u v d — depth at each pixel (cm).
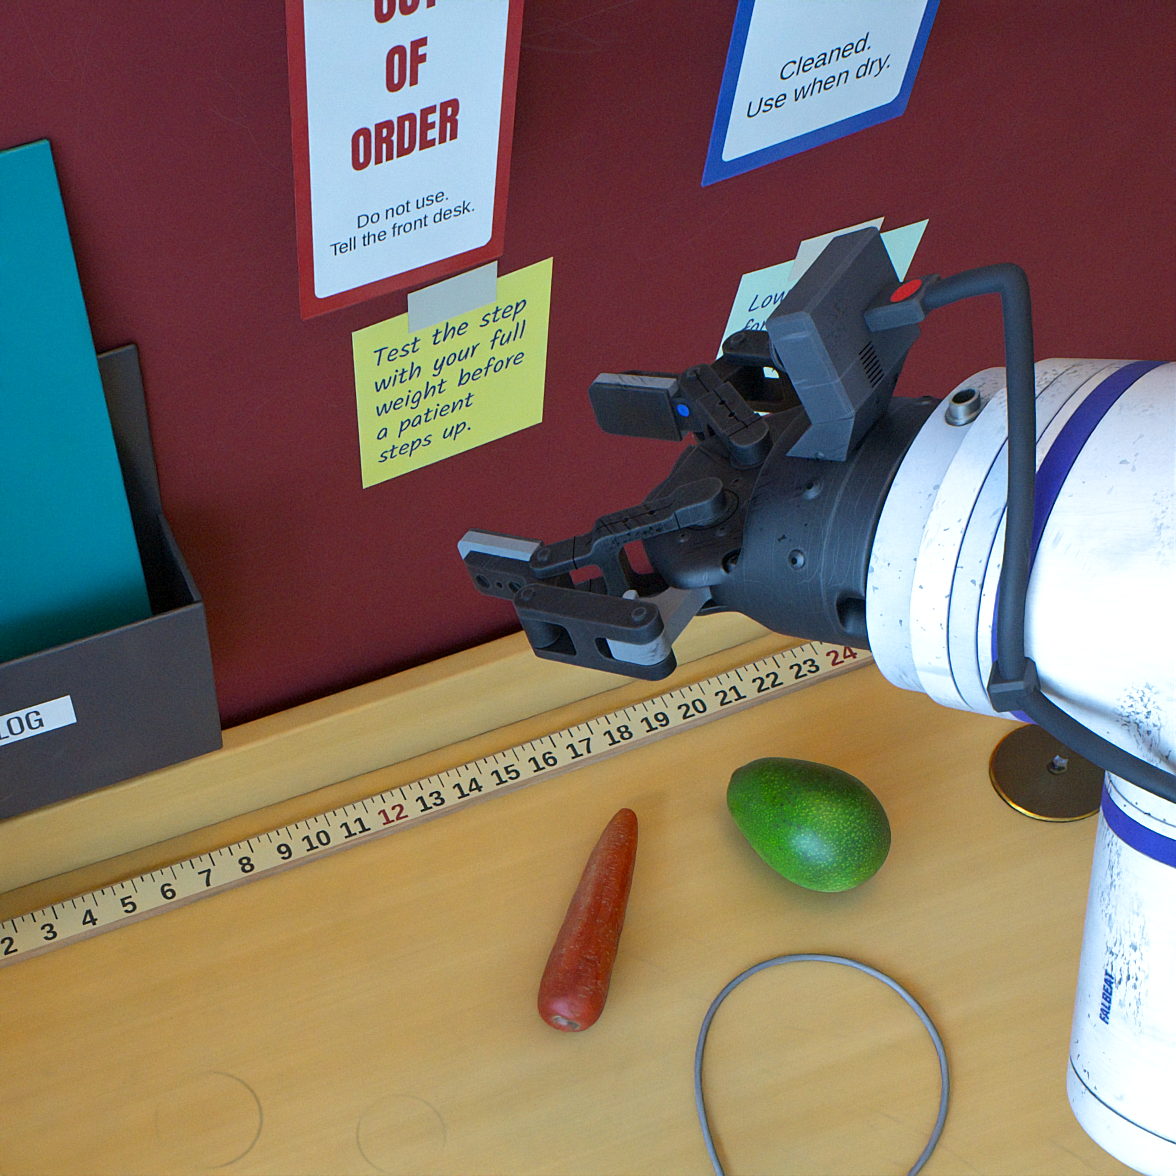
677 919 107.0
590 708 113.7
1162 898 52.7
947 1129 100.9
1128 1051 56.3
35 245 73.6
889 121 86.6
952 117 88.0
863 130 86.4
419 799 110.4
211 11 69.3
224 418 86.0
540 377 91.6
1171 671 49.1
